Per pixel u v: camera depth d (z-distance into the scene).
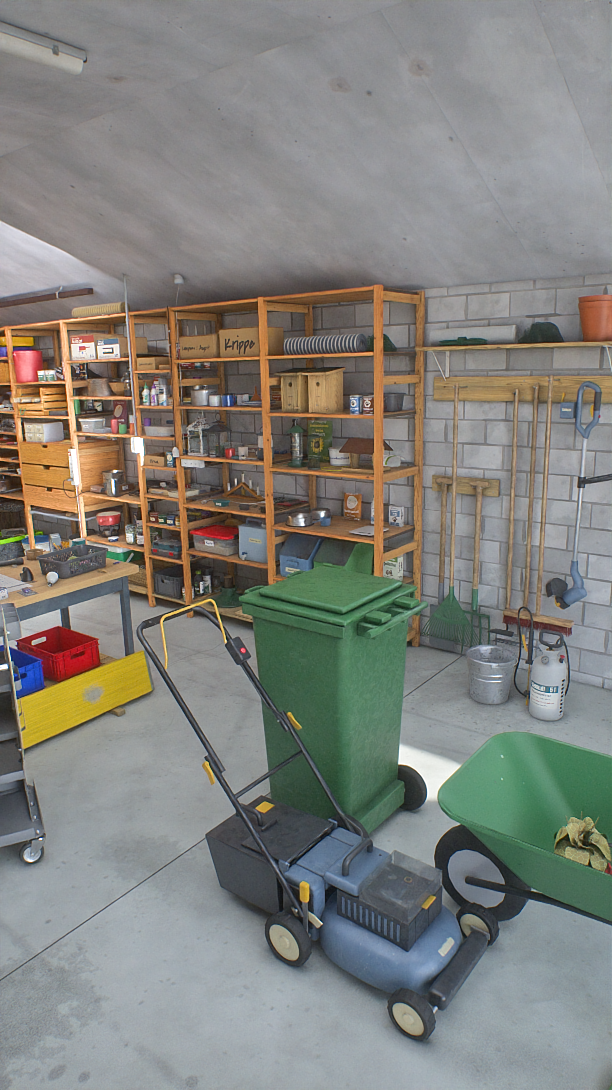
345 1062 1.906
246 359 4.578
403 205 3.502
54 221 4.552
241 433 5.445
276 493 5.350
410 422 4.527
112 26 2.470
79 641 4.222
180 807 3.088
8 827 2.765
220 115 3.163
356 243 3.958
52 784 3.278
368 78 2.736
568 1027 1.984
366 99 2.851
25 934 2.382
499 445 4.194
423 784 2.955
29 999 2.123
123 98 3.155
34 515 7.523
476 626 4.540
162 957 2.280
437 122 2.881
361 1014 2.055
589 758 2.361
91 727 3.807
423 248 3.840
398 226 3.693
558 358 3.877
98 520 6.055
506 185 3.160
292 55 2.711
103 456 6.226
